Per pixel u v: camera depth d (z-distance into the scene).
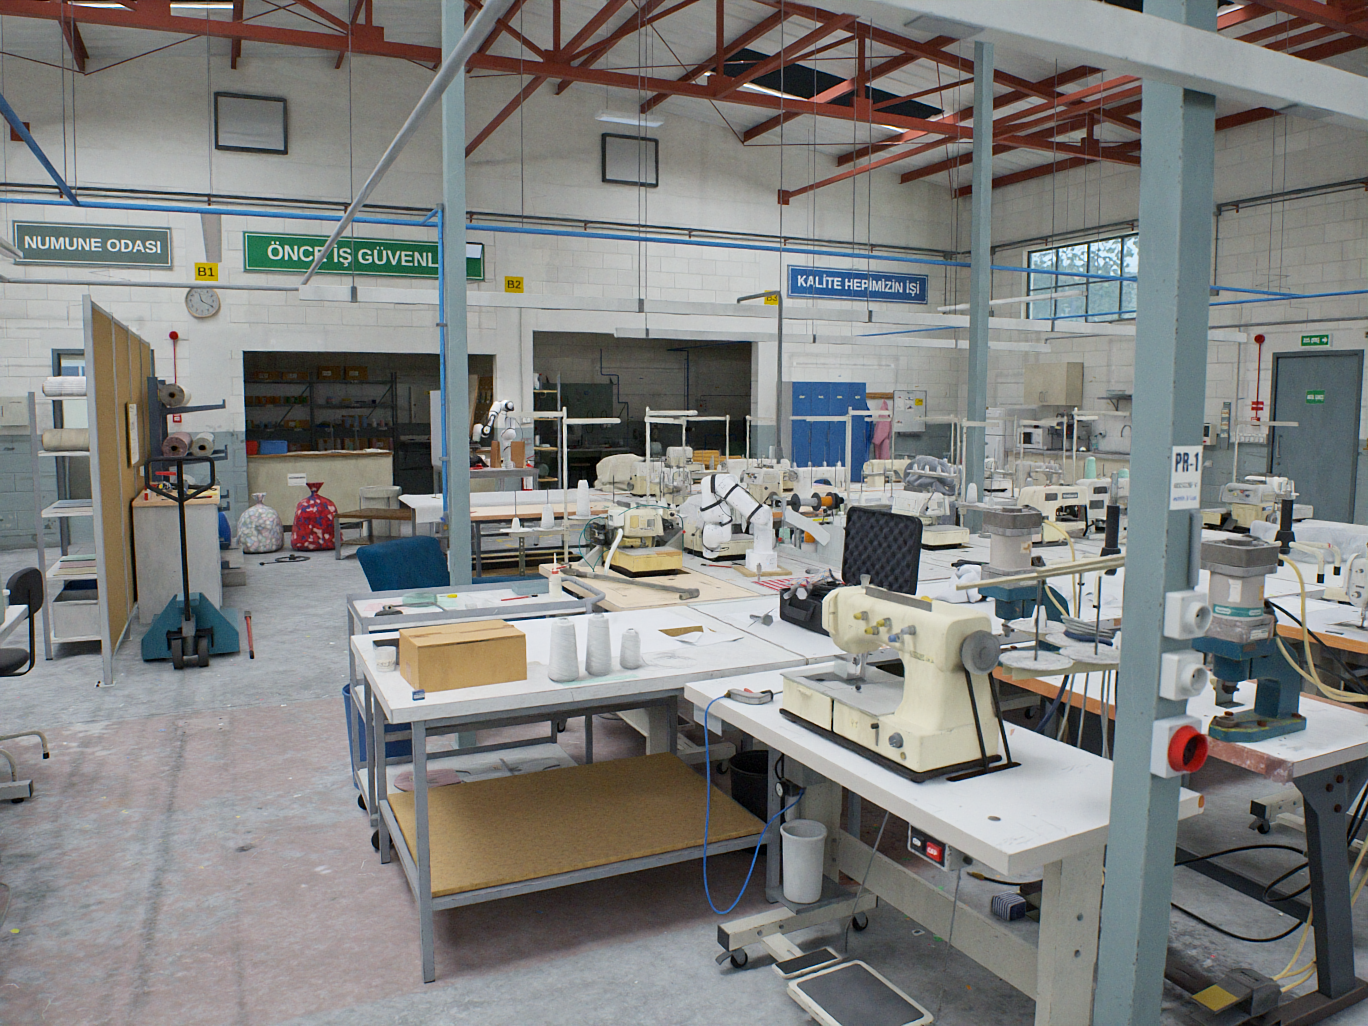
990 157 5.701
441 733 3.325
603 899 3.061
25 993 2.483
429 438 15.029
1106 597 3.752
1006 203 14.036
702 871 3.250
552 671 2.700
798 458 13.559
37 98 9.841
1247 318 10.739
